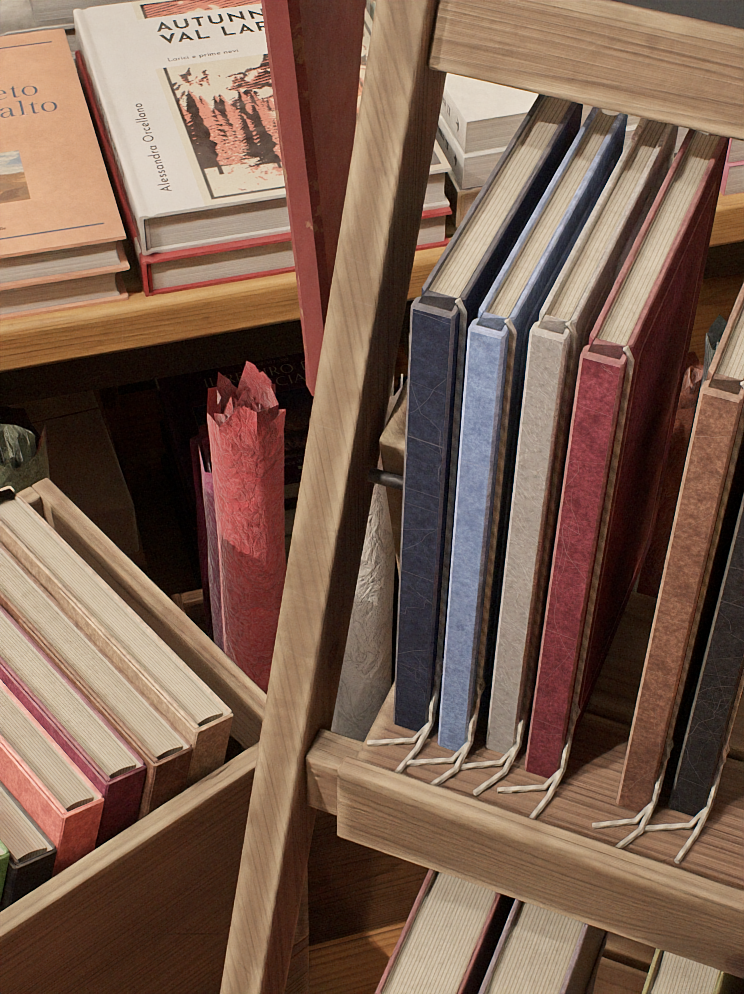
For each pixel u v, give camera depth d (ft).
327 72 2.315
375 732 2.462
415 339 1.957
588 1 2.006
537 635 2.283
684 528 1.983
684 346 2.388
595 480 1.992
